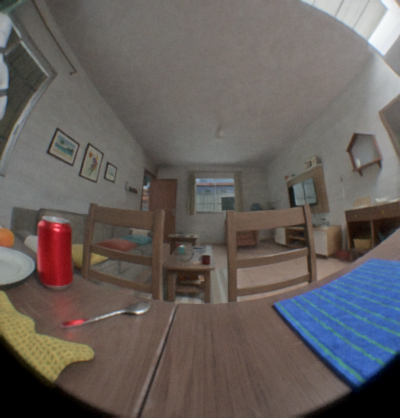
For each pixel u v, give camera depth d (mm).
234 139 3134
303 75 1410
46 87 722
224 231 4085
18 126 508
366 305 51
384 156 899
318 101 1797
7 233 92
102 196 1839
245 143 3305
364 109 1126
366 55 766
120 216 517
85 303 97
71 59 905
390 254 112
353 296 81
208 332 97
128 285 383
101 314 90
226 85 1735
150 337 78
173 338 83
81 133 1374
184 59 1344
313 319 79
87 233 455
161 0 676
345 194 1563
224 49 1228
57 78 811
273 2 662
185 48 1208
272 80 1586
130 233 1993
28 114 590
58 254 115
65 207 1087
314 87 1554
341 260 1203
